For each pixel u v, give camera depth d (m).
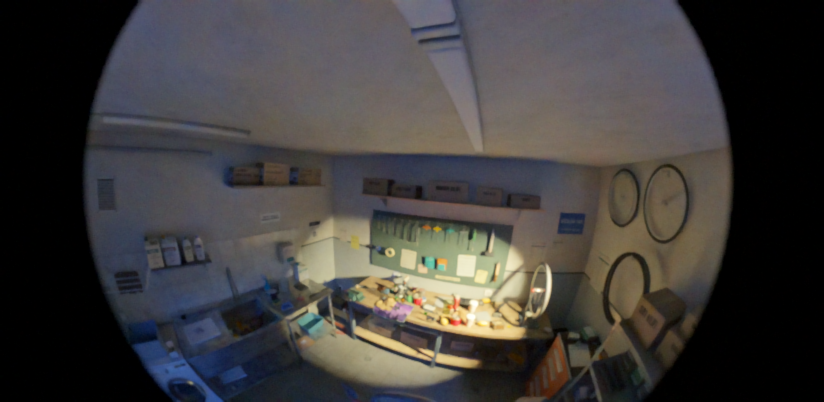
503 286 1.945
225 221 1.351
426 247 2.302
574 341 0.861
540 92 0.418
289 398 0.799
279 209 2.012
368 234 2.648
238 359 0.703
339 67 0.399
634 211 0.816
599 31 0.136
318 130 1.102
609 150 0.792
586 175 1.594
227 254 1.323
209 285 1.039
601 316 0.876
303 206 2.368
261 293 1.595
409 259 2.385
